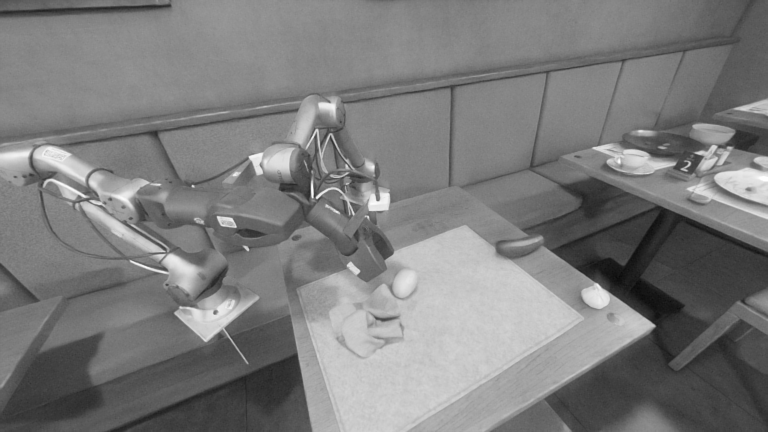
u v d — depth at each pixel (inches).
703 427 40.56
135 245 21.86
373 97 46.93
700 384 45.12
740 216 33.20
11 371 22.37
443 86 50.89
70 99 35.46
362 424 18.01
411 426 17.78
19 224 36.71
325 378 20.48
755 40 80.03
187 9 35.38
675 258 67.60
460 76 52.28
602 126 74.33
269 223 15.72
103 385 36.76
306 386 20.17
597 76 65.46
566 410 43.20
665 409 42.61
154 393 41.08
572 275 27.24
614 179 42.21
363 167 37.52
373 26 44.68
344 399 19.27
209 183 43.37
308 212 21.41
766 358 47.81
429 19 47.48
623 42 67.93
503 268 28.37
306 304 26.03
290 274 29.42
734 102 86.73
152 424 44.71
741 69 83.73
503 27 53.56
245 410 45.63
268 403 46.30
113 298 43.03
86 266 41.83
